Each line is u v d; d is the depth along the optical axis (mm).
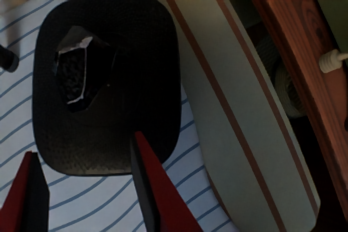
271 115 238
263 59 681
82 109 163
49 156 161
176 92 179
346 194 267
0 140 193
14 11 201
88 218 203
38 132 161
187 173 219
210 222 220
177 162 218
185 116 222
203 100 227
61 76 141
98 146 167
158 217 58
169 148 175
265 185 232
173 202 58
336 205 435
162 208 57
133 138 80
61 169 162
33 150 199
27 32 202
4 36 198
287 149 238
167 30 183
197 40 230
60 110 163
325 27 269
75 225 201
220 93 230
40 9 206
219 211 222
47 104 162
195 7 232
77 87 149
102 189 207
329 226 404
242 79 235
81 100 156
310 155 695
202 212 219
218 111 229
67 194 202
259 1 270
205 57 230
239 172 229
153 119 173
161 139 175
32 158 67
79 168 164
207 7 234
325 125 260
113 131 169
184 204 58
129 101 170
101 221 205
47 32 167
